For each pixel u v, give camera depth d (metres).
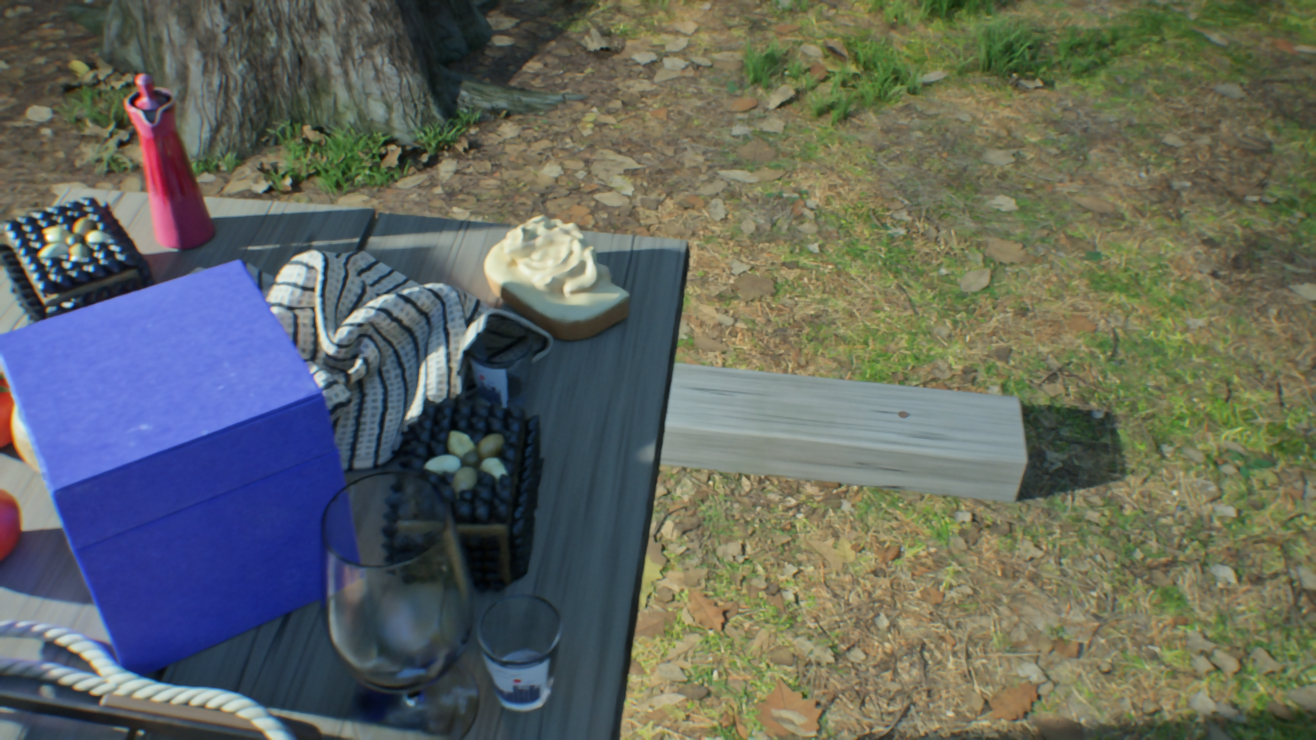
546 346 0.994
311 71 2.569
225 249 1.088
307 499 0.766
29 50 2.850
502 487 0.809
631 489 0.899
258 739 0.728
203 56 2.458
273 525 0.763
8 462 0.903
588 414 0.953
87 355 0.743
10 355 0.741
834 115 2.709
